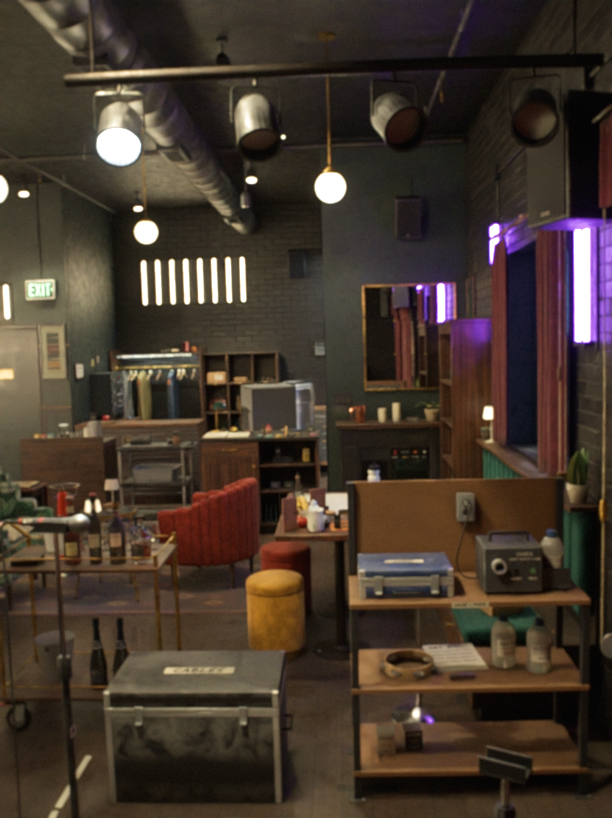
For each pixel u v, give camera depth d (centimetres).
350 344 727.8
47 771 335.7
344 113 632.6
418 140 280.8
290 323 1068.8
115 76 286.1
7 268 876.7
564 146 287.5
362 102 603.9
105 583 603.2
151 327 1076.9
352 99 595.5
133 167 803.7
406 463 731.8
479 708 366.7
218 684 312.7
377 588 305.9
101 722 379.7
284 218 1056.3
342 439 705.2
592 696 364.0
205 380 1048.9
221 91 566.9
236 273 1064.4
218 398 1057.3
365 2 420.7
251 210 954.8
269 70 283.9
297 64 283.6
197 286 1068.1
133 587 591.6
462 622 375.7
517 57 280.1
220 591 577.0
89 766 339.3
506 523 335.8
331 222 718.4
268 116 278.8
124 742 308.8
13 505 595.1
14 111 595.8
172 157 588.3
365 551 339.4
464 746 324.9
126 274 1071.7
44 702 402.4
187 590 581.1
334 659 448.0
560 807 299.2
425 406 730.2
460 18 445.1
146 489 895.9
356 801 307.8
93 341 974.0
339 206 716.8
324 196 469.0
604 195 270.0
